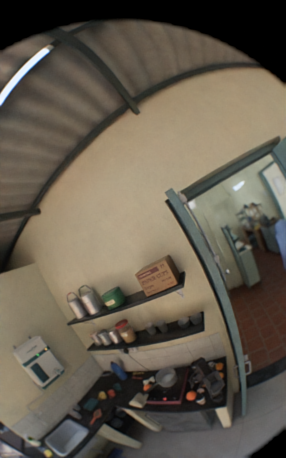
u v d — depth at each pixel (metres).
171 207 0.961
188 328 0.803
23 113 0.408
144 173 0.865
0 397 0.532
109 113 0.767
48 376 0.905
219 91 0.397
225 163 0.619
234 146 0.550
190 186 0.804
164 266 0.756
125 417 0.959
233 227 5.470
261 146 0.481
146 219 0.934
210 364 0.821
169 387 0.811
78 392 1.119
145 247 0.980
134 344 0.970
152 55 0.226
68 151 0.971
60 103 0.487
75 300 1.209
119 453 0.538
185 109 0.598
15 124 0.425
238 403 0.620
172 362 1.065
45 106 0.434
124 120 0.807
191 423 0.579
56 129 0.673
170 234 0.887
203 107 0.533
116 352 1.350
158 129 0.735
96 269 1.205
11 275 1.285
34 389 0.834
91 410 0.860
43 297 1.486
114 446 0.688
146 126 0.760
